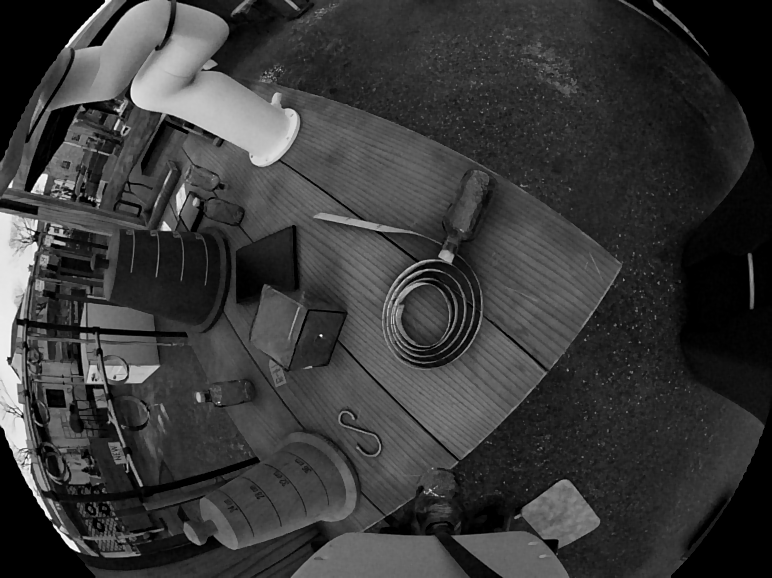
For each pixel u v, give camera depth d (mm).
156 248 394
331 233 404
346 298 383
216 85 311
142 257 368
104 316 1780
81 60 74
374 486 339
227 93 332
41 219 375
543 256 283
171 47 197
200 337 534
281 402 419
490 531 122
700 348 511
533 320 283
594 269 257
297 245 430
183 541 426
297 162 454
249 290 456
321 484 317
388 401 344
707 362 472
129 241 353
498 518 830
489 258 309
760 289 186
